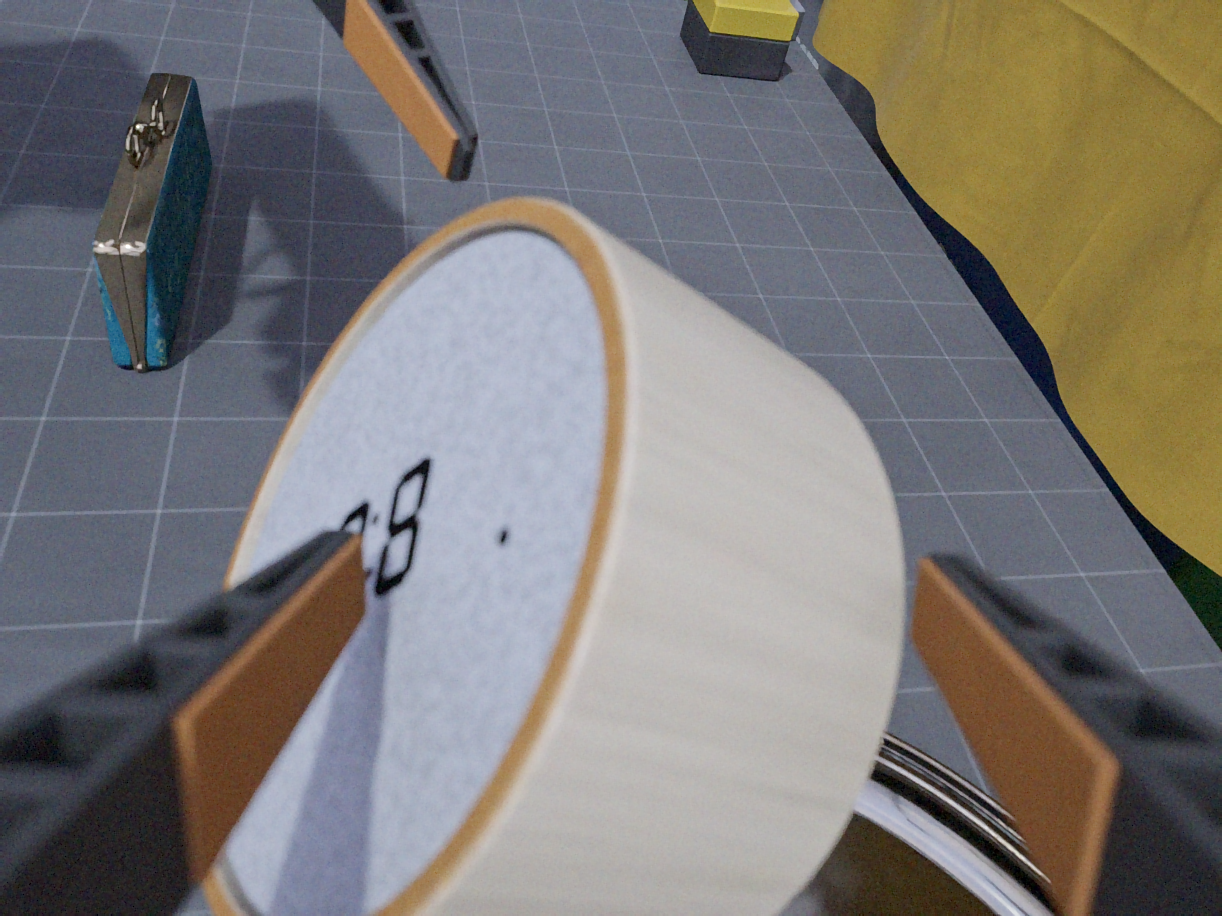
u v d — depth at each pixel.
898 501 0.433
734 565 0.091
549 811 0.081
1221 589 0.602
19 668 0.301
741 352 0.109
